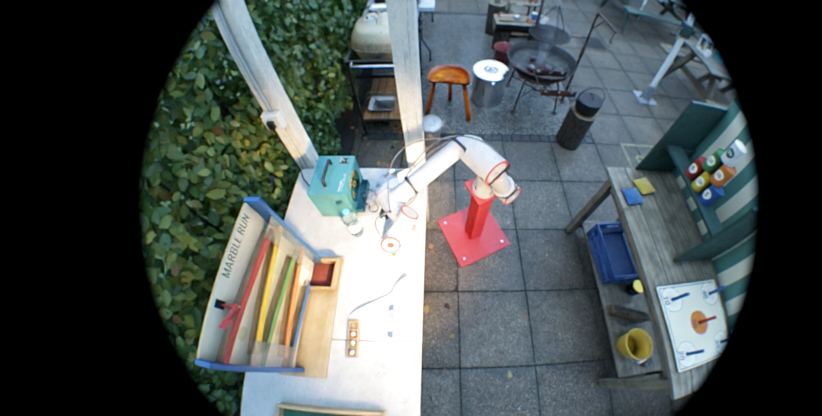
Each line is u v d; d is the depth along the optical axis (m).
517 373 1.671
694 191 1.230
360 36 1.955
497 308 1.885
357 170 1.378
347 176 1.263
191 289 0.851
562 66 2.772
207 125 0.931
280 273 0.948
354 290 1.201
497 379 1.652
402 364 1.053
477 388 1.622
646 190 1.492
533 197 2.380
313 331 1.086
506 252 2.104
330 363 1.041
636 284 1.700
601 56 3.722
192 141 1.082
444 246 2.115
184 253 0.952
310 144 1.500
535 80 2.546
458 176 2.475
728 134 1.165
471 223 1.958
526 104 3.038
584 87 3.272
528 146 2.696
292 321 0.950
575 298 1.931
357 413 0.905
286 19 1.417
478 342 1.767
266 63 1.043
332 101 2.200
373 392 0.995
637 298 1.756
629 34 4.232
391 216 1.031
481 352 1.735
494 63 2.819
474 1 4.532
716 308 1.136
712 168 1.125
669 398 1.550
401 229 1.019
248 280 0.741
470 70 3.350
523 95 2.884
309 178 1.512
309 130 1.907
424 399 1.582
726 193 1.202
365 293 1.196
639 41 4.124
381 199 1.057
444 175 2.476
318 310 1.131
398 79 1.084
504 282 1.982
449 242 2.120
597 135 2.824
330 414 0.930
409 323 1.137
